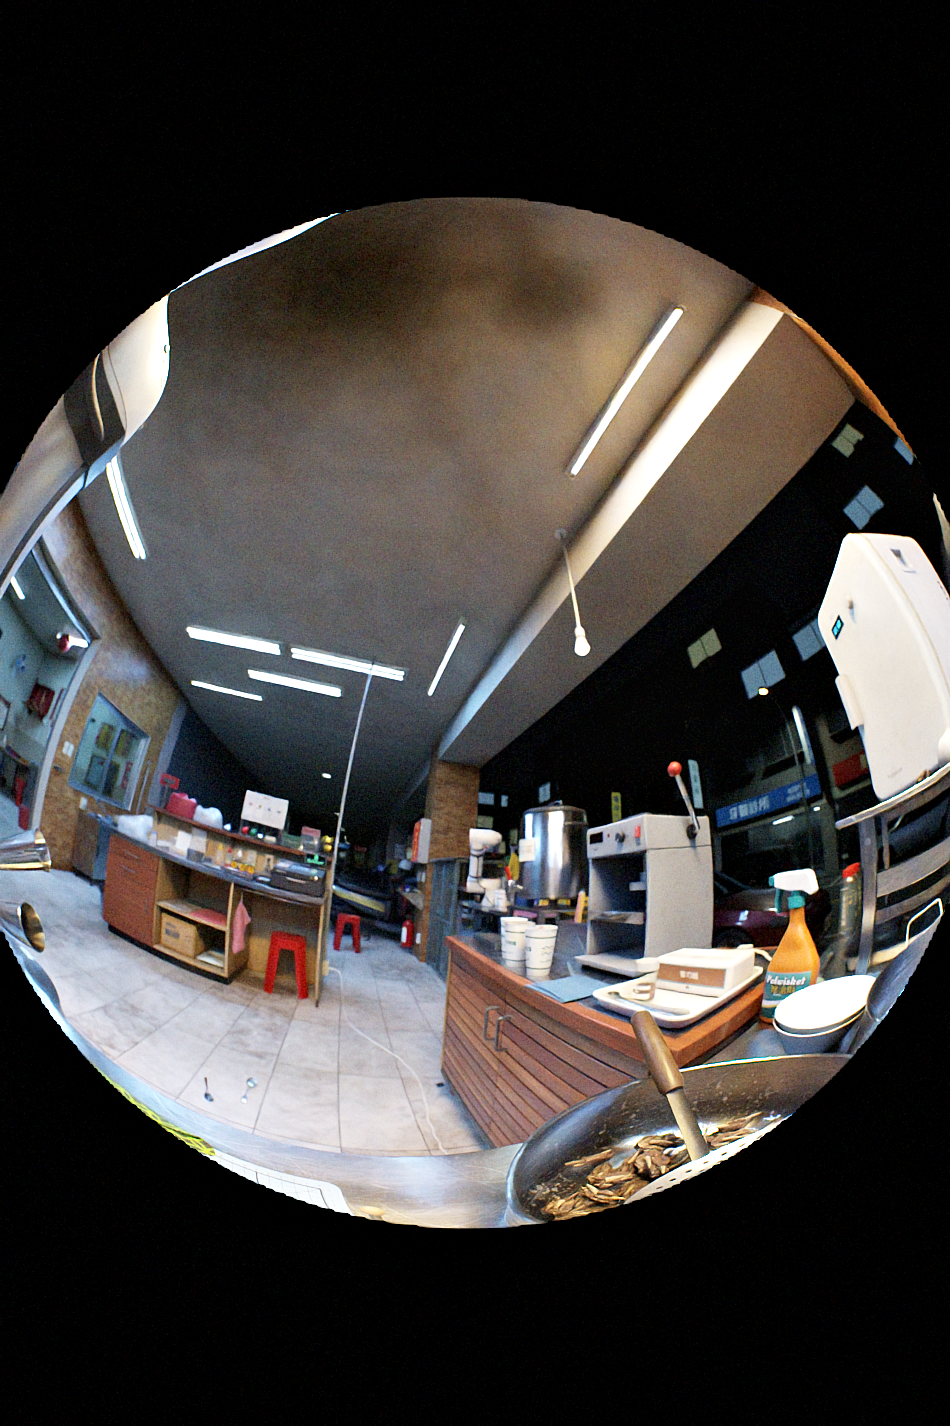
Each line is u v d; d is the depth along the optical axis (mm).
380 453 1460
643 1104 126
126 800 2874
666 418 1023
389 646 3048
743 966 355
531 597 2407
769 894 2456
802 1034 104
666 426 1032
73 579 1403
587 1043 394
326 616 2701
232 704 4399
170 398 795
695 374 762
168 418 913
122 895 1288
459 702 3889
